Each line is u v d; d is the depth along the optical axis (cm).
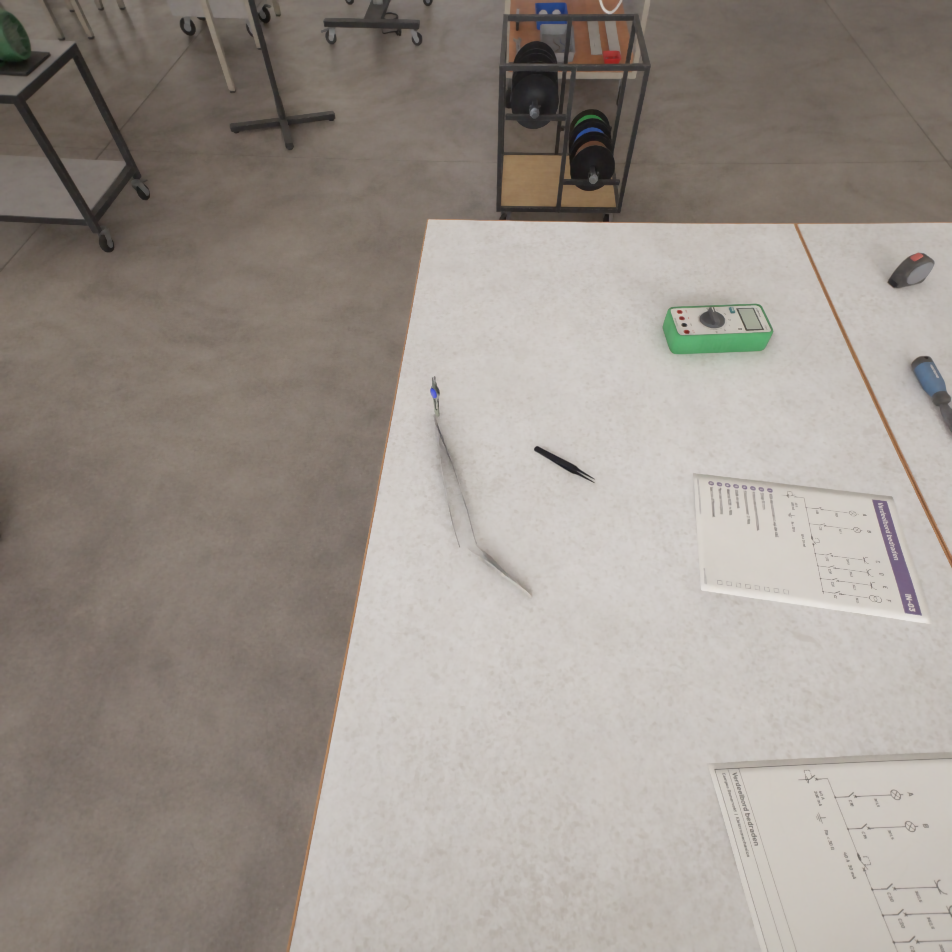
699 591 83.7
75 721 156.5
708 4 452.0
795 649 78.8
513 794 69.1
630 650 78.8
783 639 79.6
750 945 61.4
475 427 102.1
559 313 119.6
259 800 145.0
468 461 97.7
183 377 230.2
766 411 103.4
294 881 135.6
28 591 178.2
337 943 61.7
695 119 349.4
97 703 159.0
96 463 206.0
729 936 61.8
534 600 83.1
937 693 75.6
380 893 63.9
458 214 295.7
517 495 93.6
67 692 160.8
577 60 348.5
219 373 231.4
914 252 129.1
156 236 285.7
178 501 196.3
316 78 387.9
